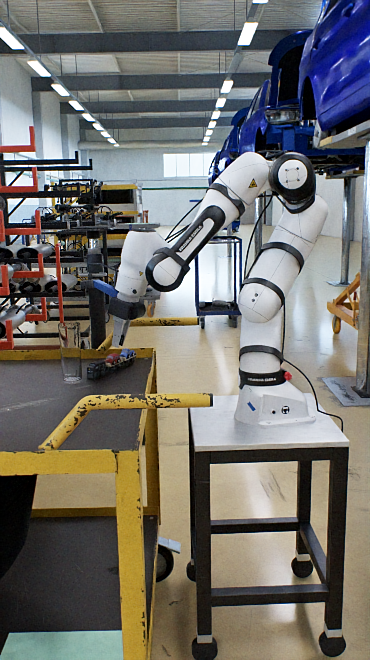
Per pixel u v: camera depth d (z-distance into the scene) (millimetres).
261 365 1558
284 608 1794
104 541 1796
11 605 1513
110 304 1606
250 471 2726
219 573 1972
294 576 1948
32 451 1062
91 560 1700
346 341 5283
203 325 5909
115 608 1494
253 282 1480
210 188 1495
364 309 3727
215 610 1791
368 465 2765
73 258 4741
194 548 1753
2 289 2959
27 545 1783
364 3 3204
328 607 1557
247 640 1665
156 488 1934
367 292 3697
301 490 1865
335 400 3694
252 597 1543
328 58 3964
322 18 4378
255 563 2023
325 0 4974
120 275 1577
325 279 9722
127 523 1087
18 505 1486
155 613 1783
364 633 1683
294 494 2501
